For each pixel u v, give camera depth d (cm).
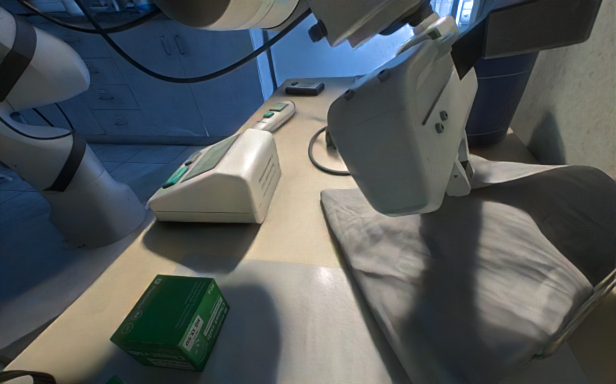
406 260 21.4
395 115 12.1
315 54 173.9
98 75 194.7
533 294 16.6
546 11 13.2
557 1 12.9
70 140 51.7
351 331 22.1
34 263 58.2
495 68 34.5
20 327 47.1
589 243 22.2
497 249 18.7
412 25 21.6
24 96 45.5
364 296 22.8
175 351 18.4
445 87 18.2
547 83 38.4
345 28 15.9
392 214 15.1
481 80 35.4
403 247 22.2
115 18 166.6
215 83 181.5
